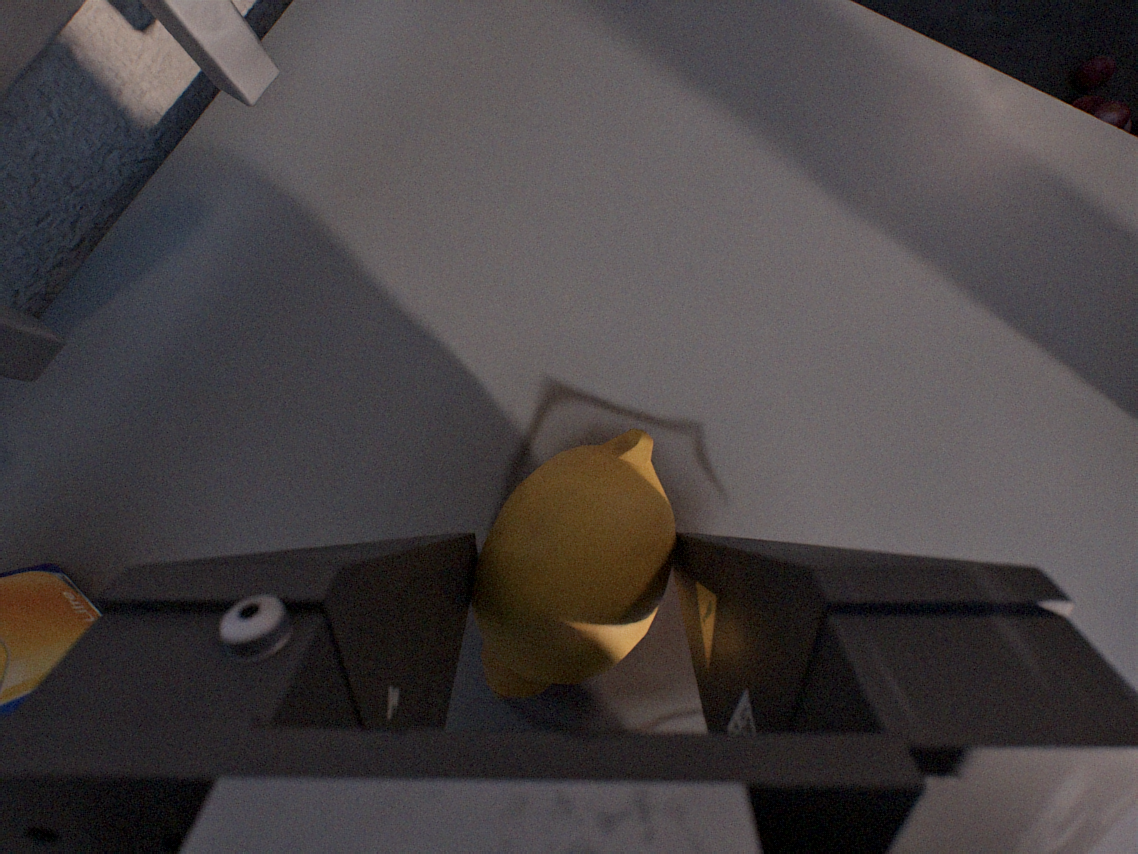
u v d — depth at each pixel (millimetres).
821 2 201
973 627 59
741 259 187
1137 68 1251
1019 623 59
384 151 203
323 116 207
